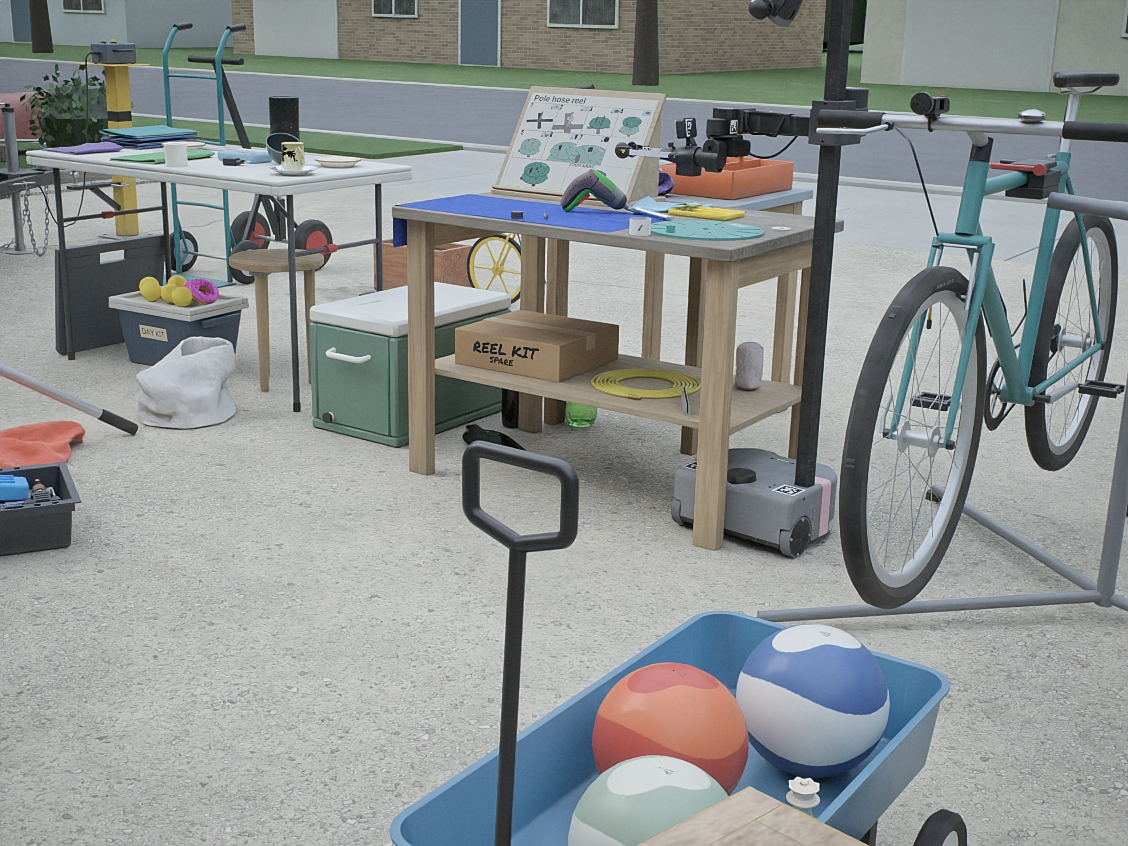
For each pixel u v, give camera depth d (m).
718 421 3.264
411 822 1.652
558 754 1.900
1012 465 4.047
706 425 3.286
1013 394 3.100
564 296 4.252
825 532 3.409
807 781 1.816
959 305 2.654
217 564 3.209
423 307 3.711
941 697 1.960
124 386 4.670
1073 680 2.736
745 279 3.248
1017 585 3.190
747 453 3.575
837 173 3.130
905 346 5.482
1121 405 4.706
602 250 7.524
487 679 2.687
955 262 7.394
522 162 3.923
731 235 3.249
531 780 1.852
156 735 2.456
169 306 4.777
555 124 3.909
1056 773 2.397
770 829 1.174
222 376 4.317
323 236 6.740
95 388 4.638
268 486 3.734
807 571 3.243
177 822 2.197
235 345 4.976
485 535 3.421
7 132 6.889
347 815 2.226
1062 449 3.497
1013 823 2.245
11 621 2.892
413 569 3.205
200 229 7.924
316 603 3.011
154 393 4.172
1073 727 2.554
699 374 3.784
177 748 2.415
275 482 3.766
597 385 3.630
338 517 3.519
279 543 3.342
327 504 3.609
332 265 6.919
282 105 4.658
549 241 4.186
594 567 3.239
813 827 1.176
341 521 3.493
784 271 3.414
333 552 3.294
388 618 2.945
